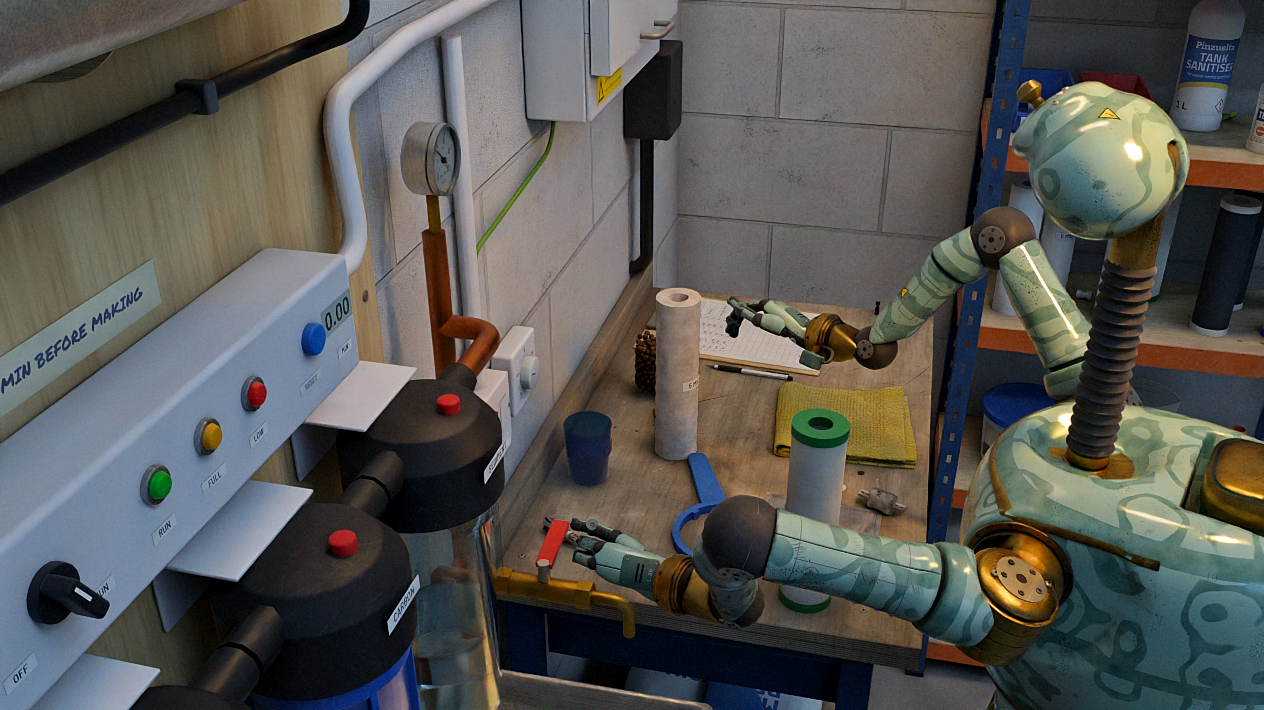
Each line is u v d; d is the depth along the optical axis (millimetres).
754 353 1893
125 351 664
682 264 2460
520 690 1218
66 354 621
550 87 1352
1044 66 2081
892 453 1606
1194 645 939
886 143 2223
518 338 1386
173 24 532
